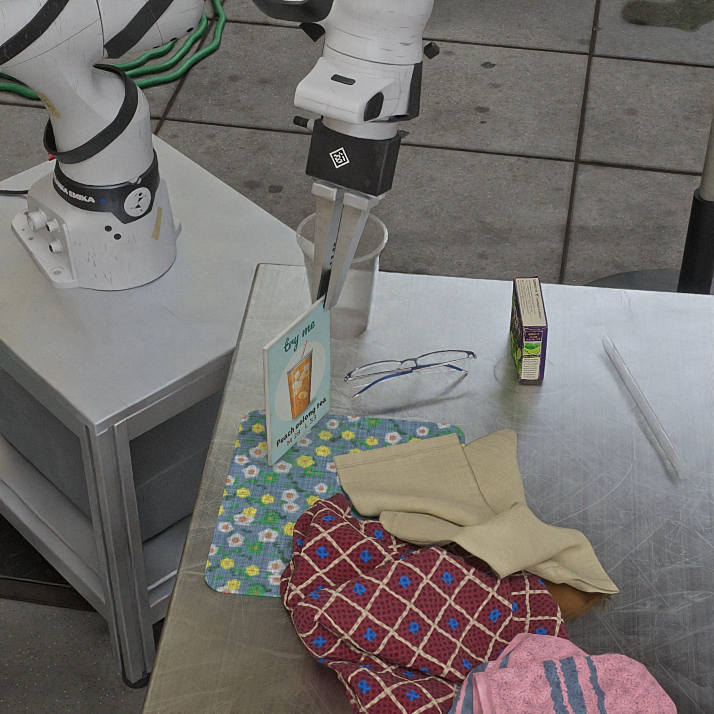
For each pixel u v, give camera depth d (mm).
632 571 1436
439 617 1352
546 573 1407
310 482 1517
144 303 1849
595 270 2679
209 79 3147
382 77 1360
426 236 2749
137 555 1860
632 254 2713
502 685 1279
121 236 1834
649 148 2962
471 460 1532
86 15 1650
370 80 1355
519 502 1423
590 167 2917
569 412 1597
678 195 2849
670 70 3184
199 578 1427
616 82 3146
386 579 1346
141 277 1870
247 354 1664
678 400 1612
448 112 3055
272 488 1511
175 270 1897
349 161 1419
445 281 1760
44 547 2020
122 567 1852
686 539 1466
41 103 3075
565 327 1700
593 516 1488
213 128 3009
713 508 1496
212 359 1774
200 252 1925
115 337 1802
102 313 1835
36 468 2099
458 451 1543
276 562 1439
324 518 1425
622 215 2801
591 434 1573
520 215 2797
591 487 1517
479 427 1580
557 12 3359
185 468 1979
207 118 3036
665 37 3282
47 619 2096
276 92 3110
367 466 1530
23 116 3041
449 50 3237
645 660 1358
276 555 1446
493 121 3031
